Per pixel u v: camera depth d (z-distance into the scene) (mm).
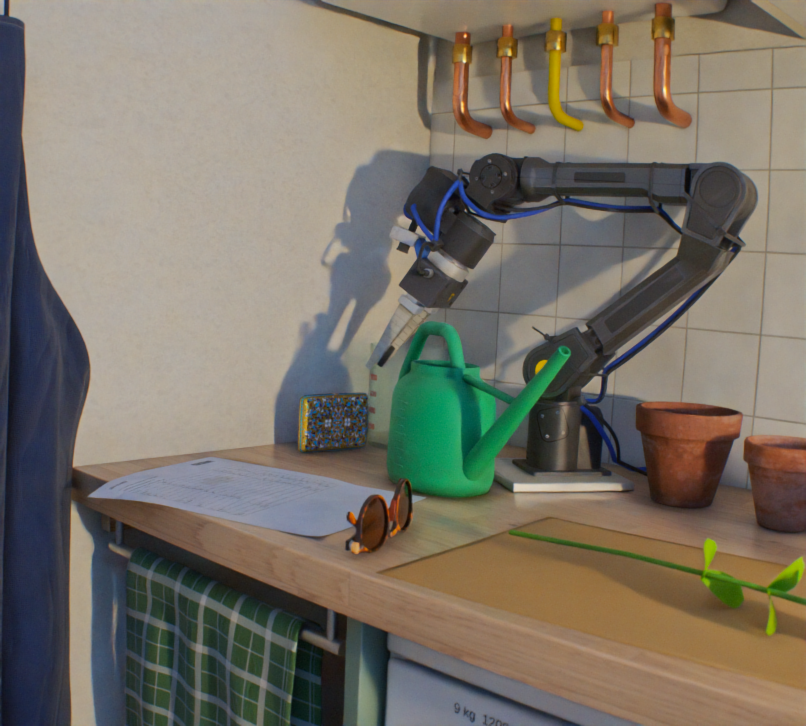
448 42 1440
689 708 557
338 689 1445
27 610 942
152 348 1148
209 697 945
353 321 1389
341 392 1386
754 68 1099
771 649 608
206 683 946
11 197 914
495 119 1376
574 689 616
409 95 1423
